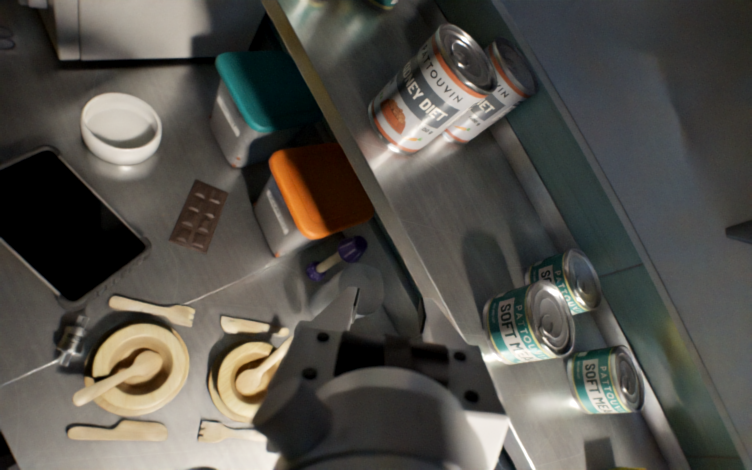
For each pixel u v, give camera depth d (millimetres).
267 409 102
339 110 356
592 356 418
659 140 400
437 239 372
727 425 439
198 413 528
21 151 504
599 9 395
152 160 619
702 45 347
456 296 359
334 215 597
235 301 621
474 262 395
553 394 397
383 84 414
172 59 709
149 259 563
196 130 688
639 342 487
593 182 463
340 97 363
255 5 681
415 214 366
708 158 374
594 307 409
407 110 342
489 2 472
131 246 525
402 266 754
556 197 502
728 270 393
